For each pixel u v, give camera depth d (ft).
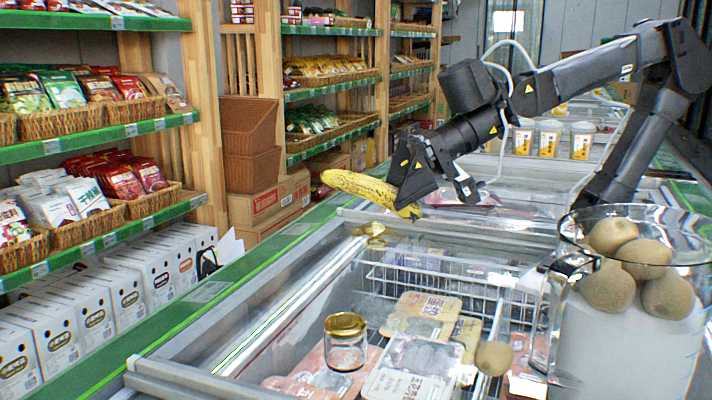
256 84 9.937
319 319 3.690
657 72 2.608
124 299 6.505
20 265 5.283
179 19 7.014
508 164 5.736
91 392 2.002
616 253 1.722
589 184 2.778
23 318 5.558
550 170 5.456
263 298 3.029
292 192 9.547
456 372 2.887
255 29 9.118
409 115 22.128
